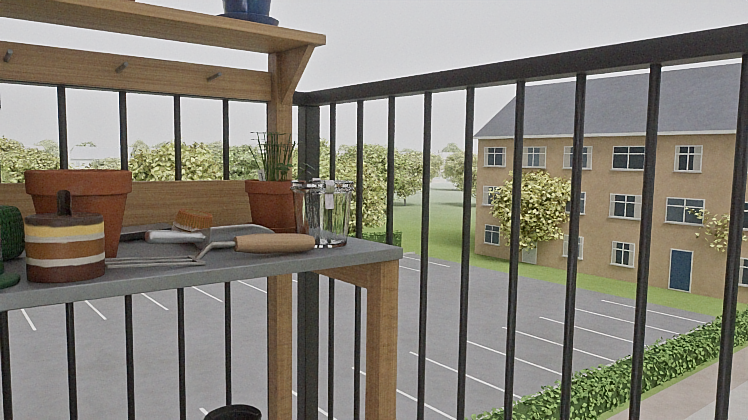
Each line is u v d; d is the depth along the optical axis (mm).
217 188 1153
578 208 794
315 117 1330
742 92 624
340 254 879
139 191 1059
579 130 783
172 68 1077
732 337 647
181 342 1190
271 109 1215
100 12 880
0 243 772
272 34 1036
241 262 801
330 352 1308
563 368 820
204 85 1119
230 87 1152
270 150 1112
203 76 1116
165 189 1089
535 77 820
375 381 972
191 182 1119
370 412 987
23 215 947
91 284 659
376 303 959
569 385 819
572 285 804
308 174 1331
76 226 660
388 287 958
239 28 996
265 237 841
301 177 1342
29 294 621
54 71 957
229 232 895
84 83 987
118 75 1019
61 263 655
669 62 681
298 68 1145
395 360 982
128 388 1132
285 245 855
